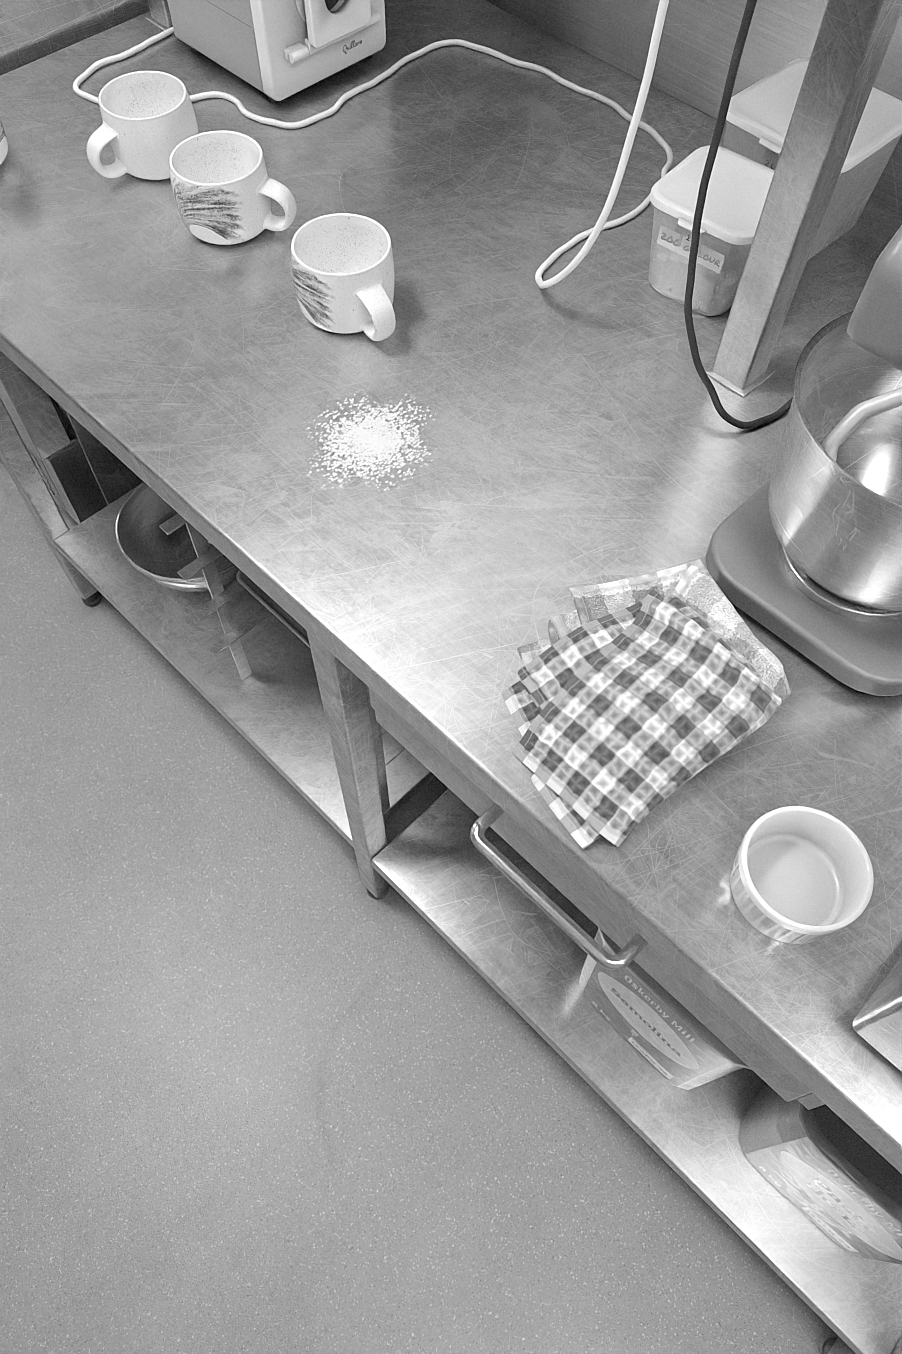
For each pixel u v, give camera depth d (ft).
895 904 2.277
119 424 3.015
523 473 2.938
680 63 3.864
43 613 6.184
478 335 3.244
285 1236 4.466
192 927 5.182
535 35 4.214
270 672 5.153
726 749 2.341
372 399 3.086
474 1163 4.630
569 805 2.351
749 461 2.976
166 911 5.223
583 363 3.183
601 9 3.967
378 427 3.022
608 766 2.314
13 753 5.684
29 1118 4.700
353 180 3.668
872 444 2.665
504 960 4.404
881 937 2.237
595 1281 4.395
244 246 3.461
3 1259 4.404
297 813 5.520
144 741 5.736
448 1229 4.490
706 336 3.258
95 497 5.984
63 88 3.952
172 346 3.195
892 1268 3.818
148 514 5.442
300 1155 4.636
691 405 3.093
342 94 3.960
